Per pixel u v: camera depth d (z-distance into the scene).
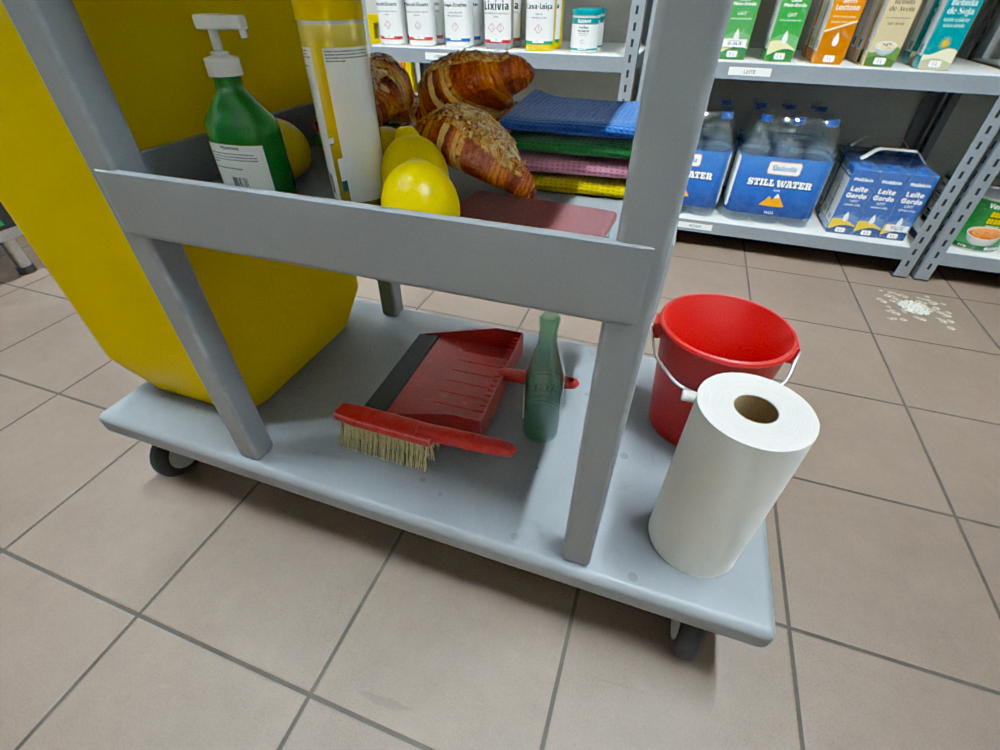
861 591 0.710
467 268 0.360
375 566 0.739
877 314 1.315
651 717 0.587
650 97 0.255
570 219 0.432
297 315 0.778
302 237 0.397
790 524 0.799
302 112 0.664
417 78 2.038
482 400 0.794
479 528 0.611
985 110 1.509
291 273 0.743
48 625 0.667
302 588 0.711
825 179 1.432
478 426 0.702
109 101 0.411
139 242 0.476
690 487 0.493
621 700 0.601
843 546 0.768
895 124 1.606
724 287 1.429
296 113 0.654
